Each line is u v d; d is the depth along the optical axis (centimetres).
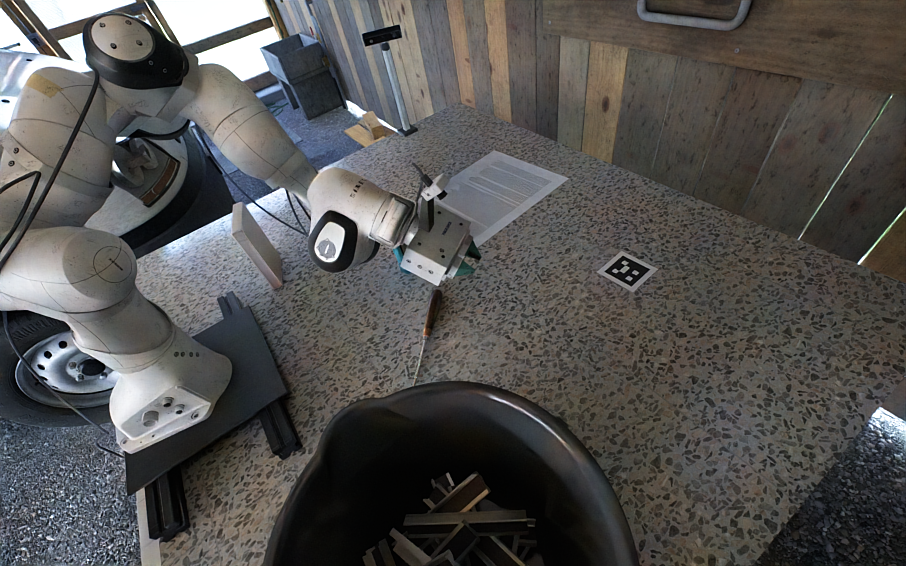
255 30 425.4
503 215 103.9
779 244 81.5
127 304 57.5
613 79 144.4
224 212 184.7
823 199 111.9
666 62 126.0
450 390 45.8
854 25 87.1
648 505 55.2
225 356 81.5
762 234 84.0
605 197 101.4
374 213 65.0
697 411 62.4
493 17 176.1
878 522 114.3
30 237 48.7
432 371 76.0
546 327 78.0
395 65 274.9
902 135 91.8
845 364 63.1
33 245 47.6
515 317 81.0
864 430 130.7
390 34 122.2
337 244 65.8
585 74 153.0
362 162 137.5
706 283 78.2
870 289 71.1
